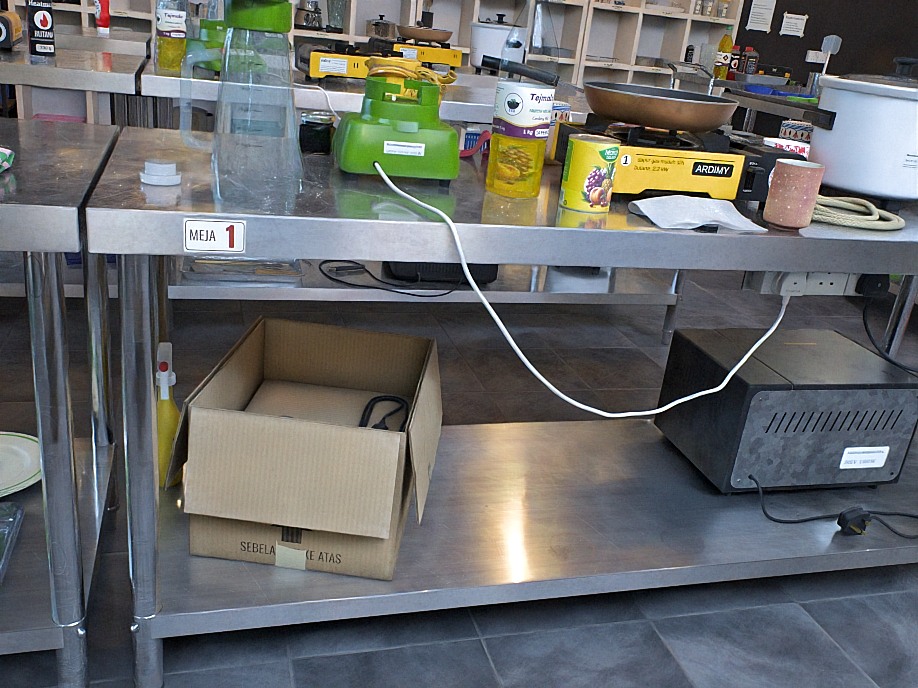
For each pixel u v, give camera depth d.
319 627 1.524
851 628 1.692
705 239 1.197
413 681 1.427
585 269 3.212
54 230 0.954
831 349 1.845
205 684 1.372
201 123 5.672
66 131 1.374
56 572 1.149
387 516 1.267
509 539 1.494
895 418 1.727
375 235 1.060
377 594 1.316
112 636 1.448
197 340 2.675
